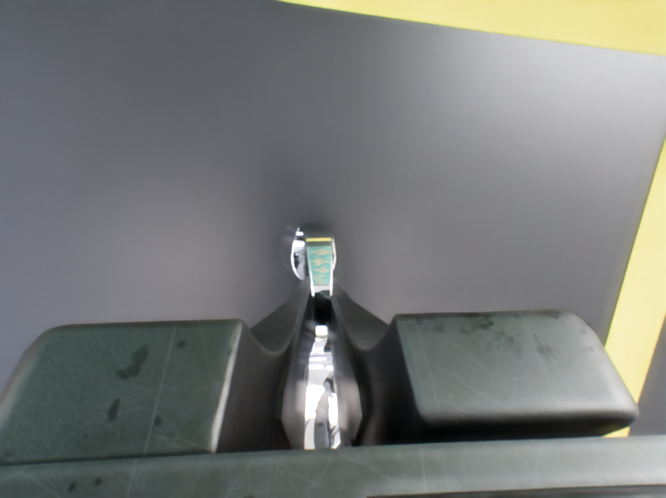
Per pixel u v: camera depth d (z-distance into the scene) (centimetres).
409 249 16.5
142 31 13.3
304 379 10.3
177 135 14.3
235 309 16.3
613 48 15.4
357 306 10.2
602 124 16.1
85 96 13.6
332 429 17.5
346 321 9.0
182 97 14.0
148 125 14.1
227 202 15.1
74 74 13.4
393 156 15.4
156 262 15.4
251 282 16.1
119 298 15.6
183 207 15.0
